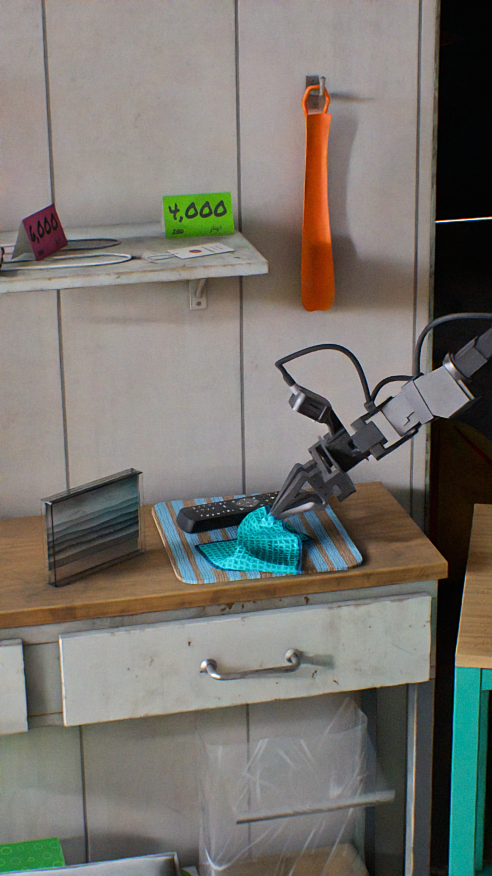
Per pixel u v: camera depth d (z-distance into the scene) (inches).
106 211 94.03
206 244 90.04
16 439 97.12
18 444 97.24
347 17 93.49
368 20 93.79
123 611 88.57
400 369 100.92
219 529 95.75
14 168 92.17
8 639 88.18
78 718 89.75
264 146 94.79
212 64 92.70
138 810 106.67
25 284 84.41
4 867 100.14
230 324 97.71
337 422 90.98
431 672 94.39
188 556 92.53
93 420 97.76
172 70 92.33
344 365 100.06
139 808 106.64
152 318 96.58
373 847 109.50
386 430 102.00
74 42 90.72
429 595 92.11
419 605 92.06
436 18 94.43
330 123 95.19
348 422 101.29
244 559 90.25
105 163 93.16
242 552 90.48
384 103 95.50
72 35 90.58
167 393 98.22
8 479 97.79
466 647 84.75
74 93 91.58
